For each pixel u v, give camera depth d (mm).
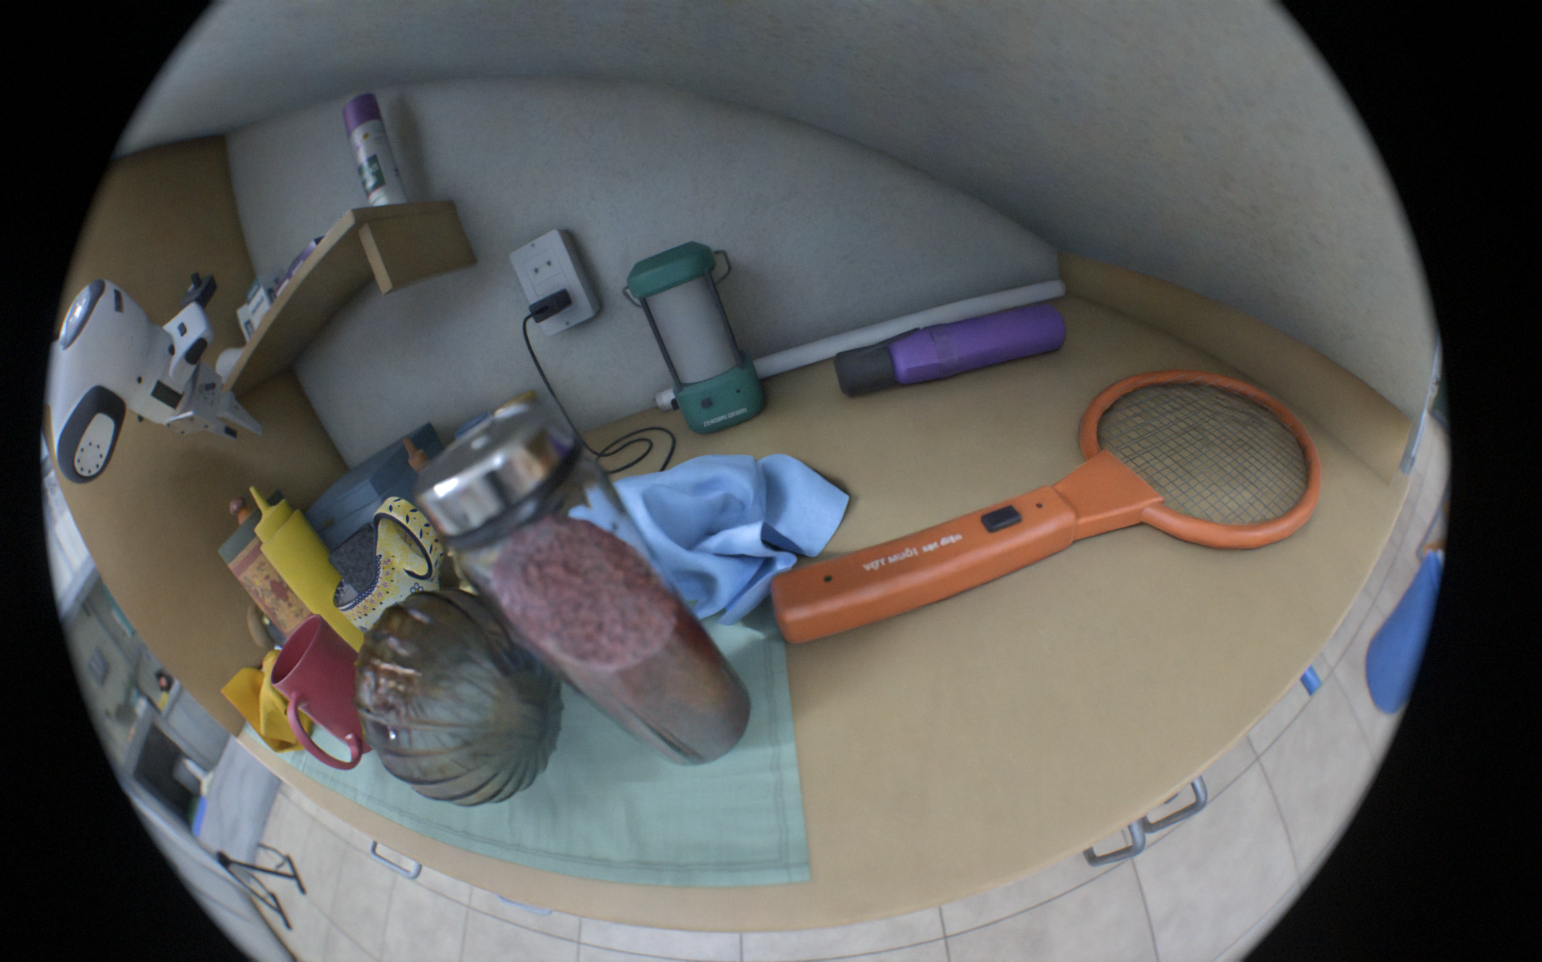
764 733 181
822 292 534
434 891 589
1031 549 192
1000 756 132
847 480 326
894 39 166
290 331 375
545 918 564
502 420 127
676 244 496
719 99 400
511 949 467
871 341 524
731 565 250
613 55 290
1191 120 79
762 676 209
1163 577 154
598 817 158
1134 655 134
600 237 484
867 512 289
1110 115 127
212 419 216
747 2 165
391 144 366
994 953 323
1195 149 95
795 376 528
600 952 488
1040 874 425
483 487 94
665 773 175
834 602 200
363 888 522
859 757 157
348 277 386
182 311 144
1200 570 142
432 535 294
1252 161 63
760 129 422
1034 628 174
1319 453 120
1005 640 176
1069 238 399
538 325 539
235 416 258
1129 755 101
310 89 219
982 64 153
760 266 515
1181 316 296
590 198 457
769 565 275
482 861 136
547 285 478
